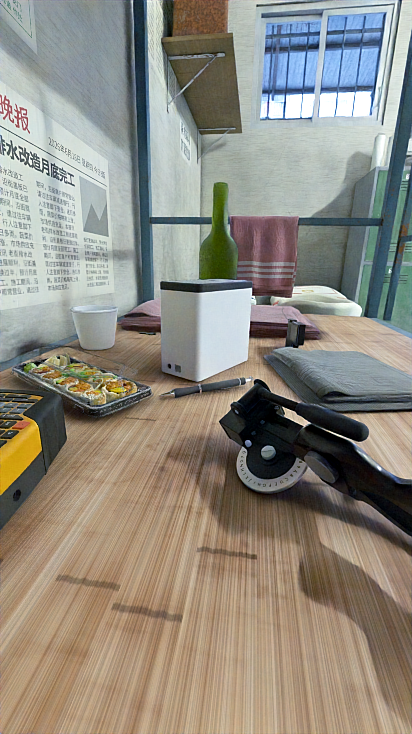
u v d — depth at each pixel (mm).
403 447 313
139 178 1122
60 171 712
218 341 487
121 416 362
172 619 157
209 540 203
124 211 1071
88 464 275
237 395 428
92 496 238
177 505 231
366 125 2163
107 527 211
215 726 120
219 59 1413
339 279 2458
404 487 183
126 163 1061
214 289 452
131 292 1181
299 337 614
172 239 1707
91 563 185
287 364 506
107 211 947
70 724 120
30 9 585
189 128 1924
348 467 208
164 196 1511
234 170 2344
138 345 670
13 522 213
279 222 1098
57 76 680
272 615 160
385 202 1042
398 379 458
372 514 227
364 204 2038
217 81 1586
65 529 208
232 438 303
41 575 177
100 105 867
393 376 470
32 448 235
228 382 438
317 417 229
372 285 1114
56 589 170
